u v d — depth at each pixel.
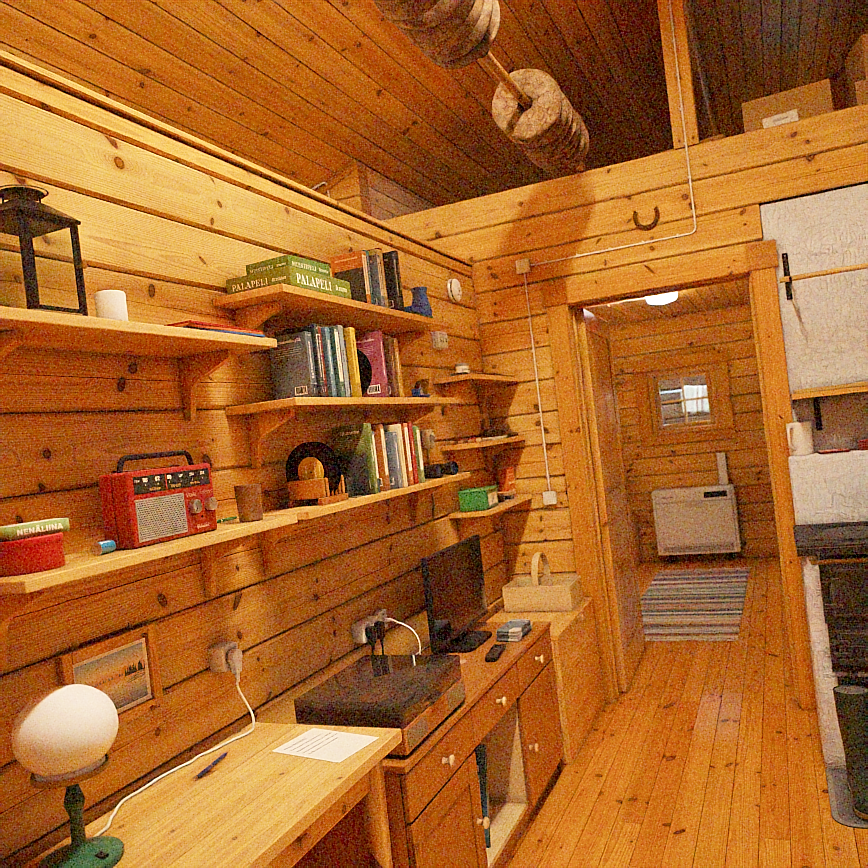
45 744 1.344
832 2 5.433
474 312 4.110
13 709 1.493
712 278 3.676
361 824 2.028
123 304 1.622
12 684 1.497
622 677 4.076
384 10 2.102
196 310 2.096
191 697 1.928
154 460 1.898
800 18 5.432
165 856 1.426
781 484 3.592
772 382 3.587
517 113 3.040
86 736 1.371
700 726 3.548
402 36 3.593
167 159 2.060
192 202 2.127
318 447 2.278
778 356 3.572
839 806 2.721
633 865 2.516
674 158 3.724
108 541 1.568
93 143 1.826
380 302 2.631
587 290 3.896
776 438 3.591
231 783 1.714
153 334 1.616
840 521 3.405
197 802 1.638
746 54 5.552
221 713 2.021
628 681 4.139
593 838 2.706
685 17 3.771
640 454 7.586
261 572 2.234
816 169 3.492
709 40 5.082
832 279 3.489
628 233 3.823
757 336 3.618
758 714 3.609
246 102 3.503
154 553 1.553
